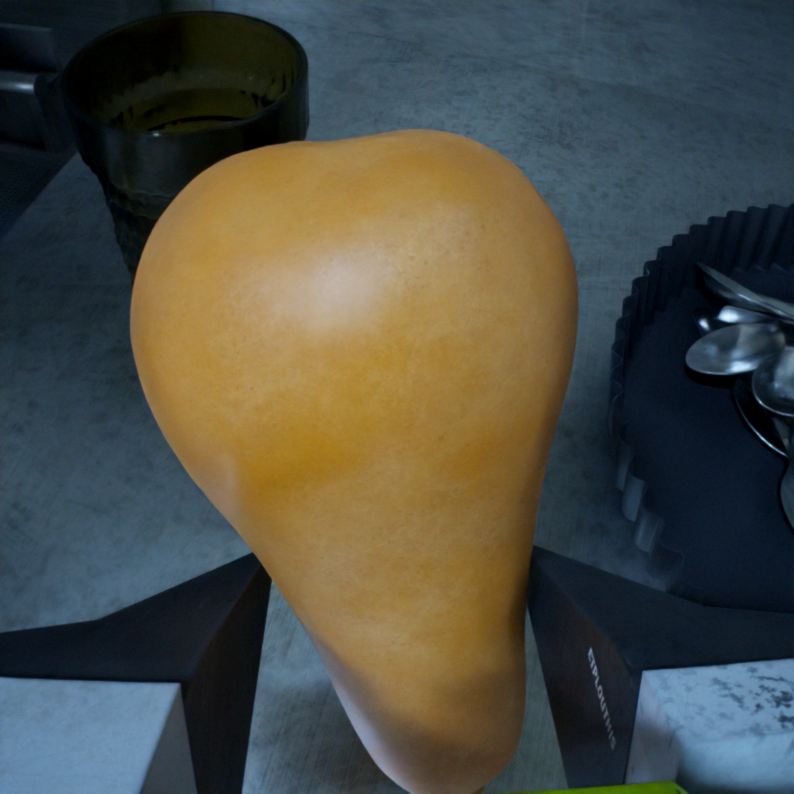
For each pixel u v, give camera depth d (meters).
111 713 0.064
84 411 0.278
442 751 0.112
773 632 0.081
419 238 0.080
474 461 0.089
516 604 0.111
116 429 0.275
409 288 0.079
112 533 0.249
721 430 0.293
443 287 0.080
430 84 0.439
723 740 0.061
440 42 0.466
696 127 0.436
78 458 0.266
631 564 0.256
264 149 0.093
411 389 0.081
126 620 0.089
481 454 0.089
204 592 0.103
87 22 0.478
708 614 0.089
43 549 0.243
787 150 0.431
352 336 0.079
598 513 0.268
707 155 0.417
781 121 0.445
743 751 0.061
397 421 0.082
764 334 0.302
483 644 0.107
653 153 0.413
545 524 0.264
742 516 0.269
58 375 0.288
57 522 0.250
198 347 0.083
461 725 0.111
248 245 0.082
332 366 0.080
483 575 0.101
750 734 0.061
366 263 0.079
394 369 0.080
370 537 0.091
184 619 0.090
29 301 0.310
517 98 0.437
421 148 0.090
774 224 0.342
